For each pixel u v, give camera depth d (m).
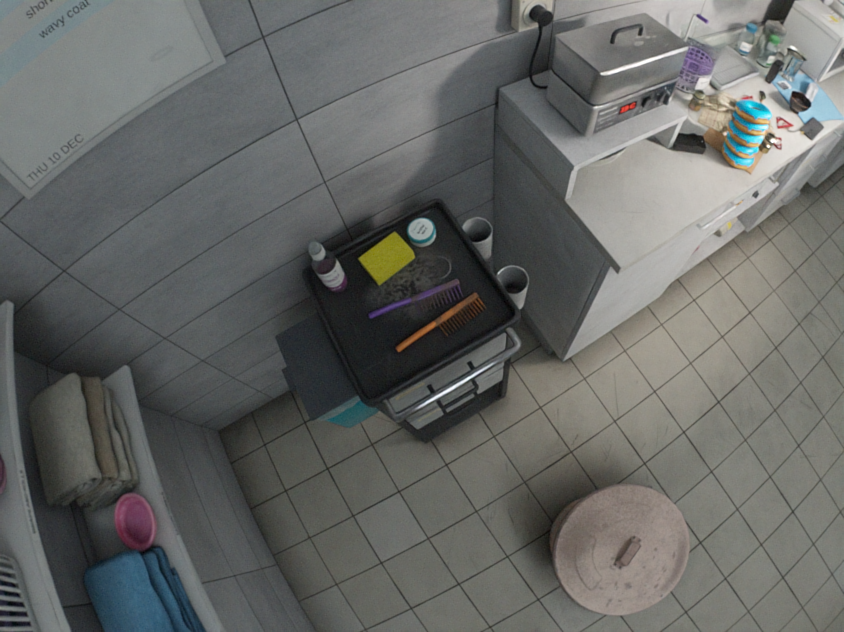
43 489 0.534
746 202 1.552
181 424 1.304
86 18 0.354
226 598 0.935
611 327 1.661
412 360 0.880
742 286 1.912
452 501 1.510
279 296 1.170
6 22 0.261
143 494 0.662
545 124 0.942
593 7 0.939
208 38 0.516
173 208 0.727
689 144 1.073
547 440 1.617
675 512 1.135
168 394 1.166
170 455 1.128
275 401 1.640
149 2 0.408
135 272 0.765
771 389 1.700
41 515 0.490
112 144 0.537
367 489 1.514
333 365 0.943
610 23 0.836
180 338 1.022
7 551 0.280
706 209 1.012
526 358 1.755
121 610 0.456
